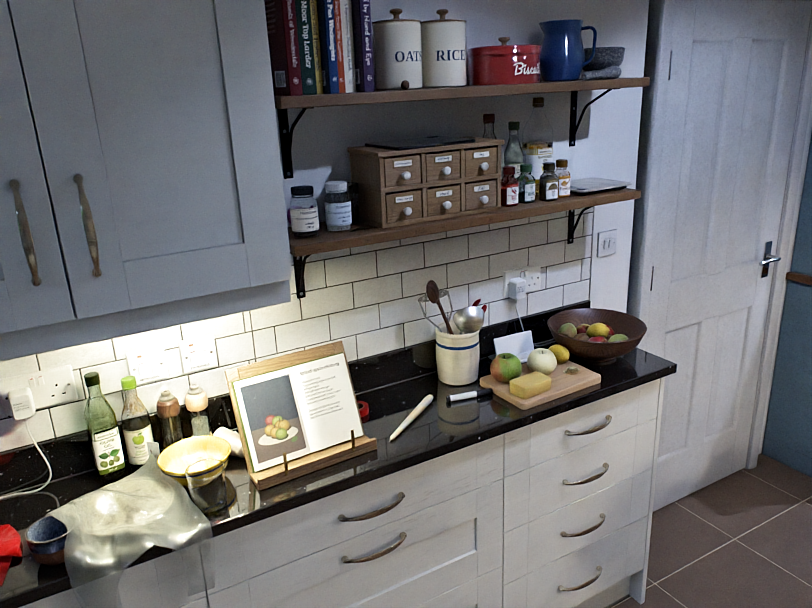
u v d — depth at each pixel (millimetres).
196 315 1297
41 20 1033
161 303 1235
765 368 2918
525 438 1822
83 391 1550
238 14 1173
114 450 1536
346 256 1802
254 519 1427
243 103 1216
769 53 2414
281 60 1425
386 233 1603
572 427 1909
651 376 1991
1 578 1256
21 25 1022
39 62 1046
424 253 1927
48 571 1270
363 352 1908
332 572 1604
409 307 1948
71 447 1558
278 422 1570
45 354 1488
